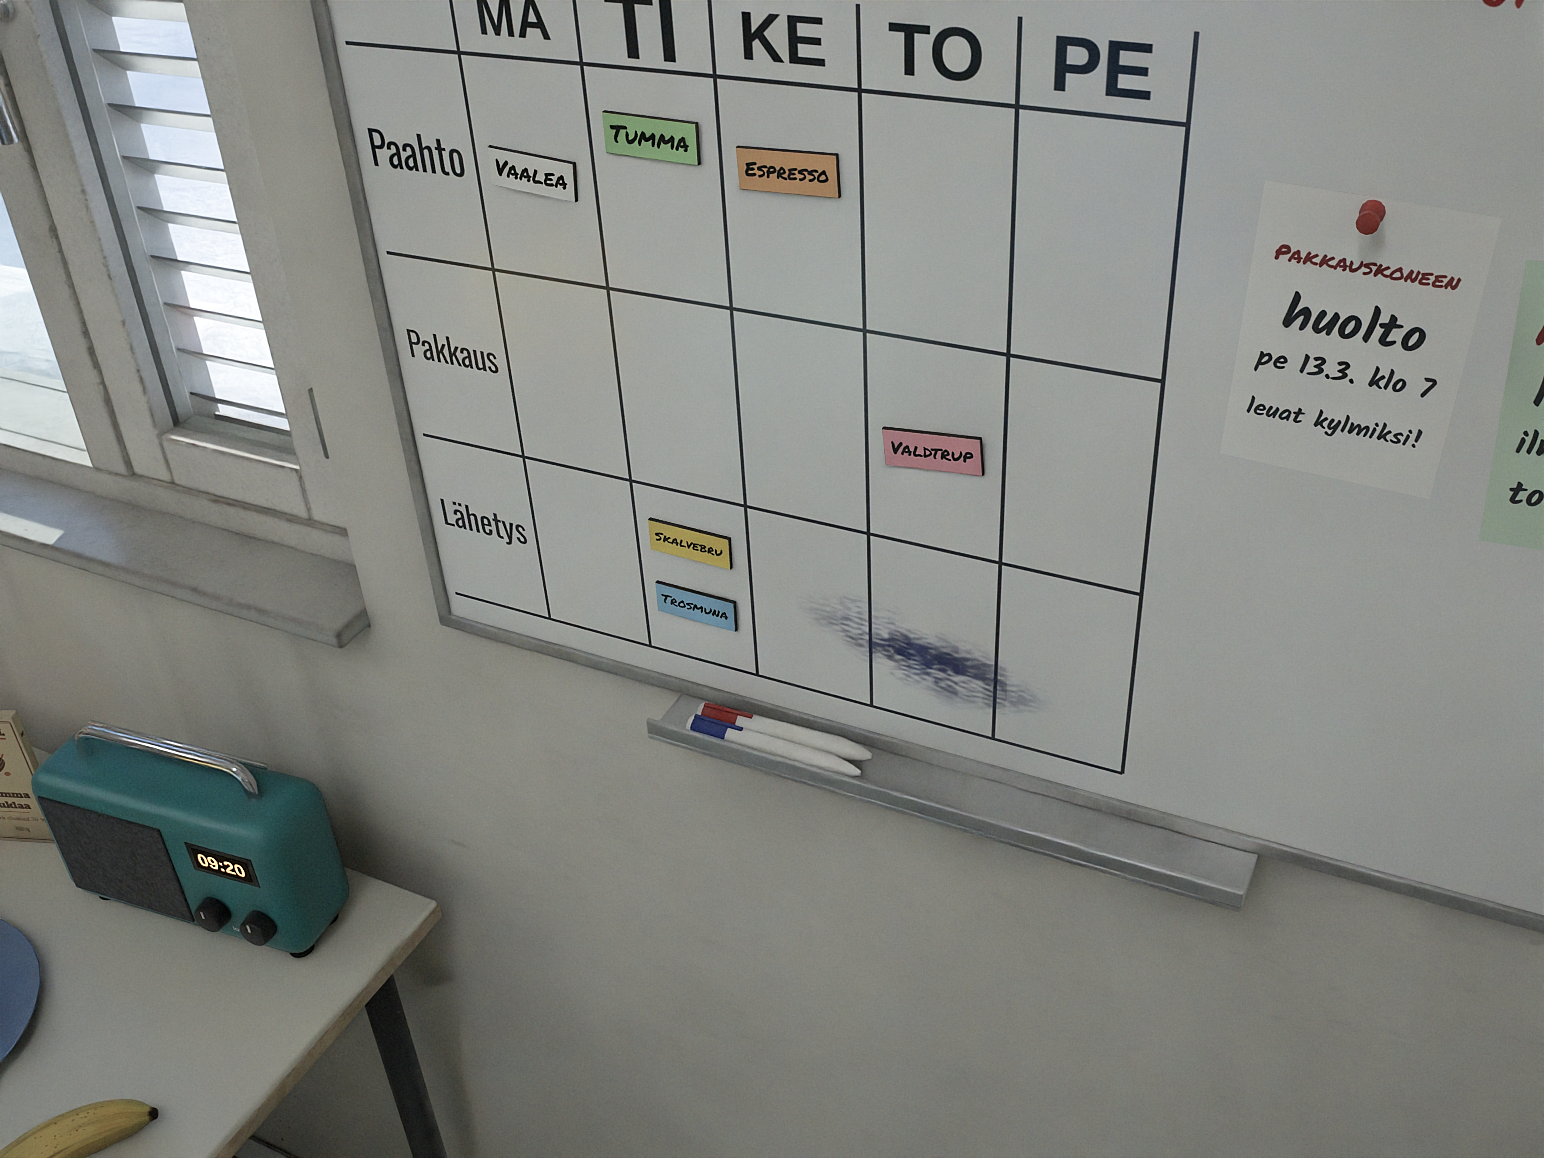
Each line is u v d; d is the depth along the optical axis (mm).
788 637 1003
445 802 1312
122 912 1350
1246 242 726
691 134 828
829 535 941
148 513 1358
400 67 897
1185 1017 1045
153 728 1477
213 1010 1253
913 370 850
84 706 1518
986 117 751
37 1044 1230
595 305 927
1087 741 936
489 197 919
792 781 1097
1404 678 812
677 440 955
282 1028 1235
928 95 759
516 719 1204
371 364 1063
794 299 860
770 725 1018
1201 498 811
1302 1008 991
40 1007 1263
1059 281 781
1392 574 783
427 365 1020
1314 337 735
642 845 1218
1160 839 934
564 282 929
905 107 768
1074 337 794
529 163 888
